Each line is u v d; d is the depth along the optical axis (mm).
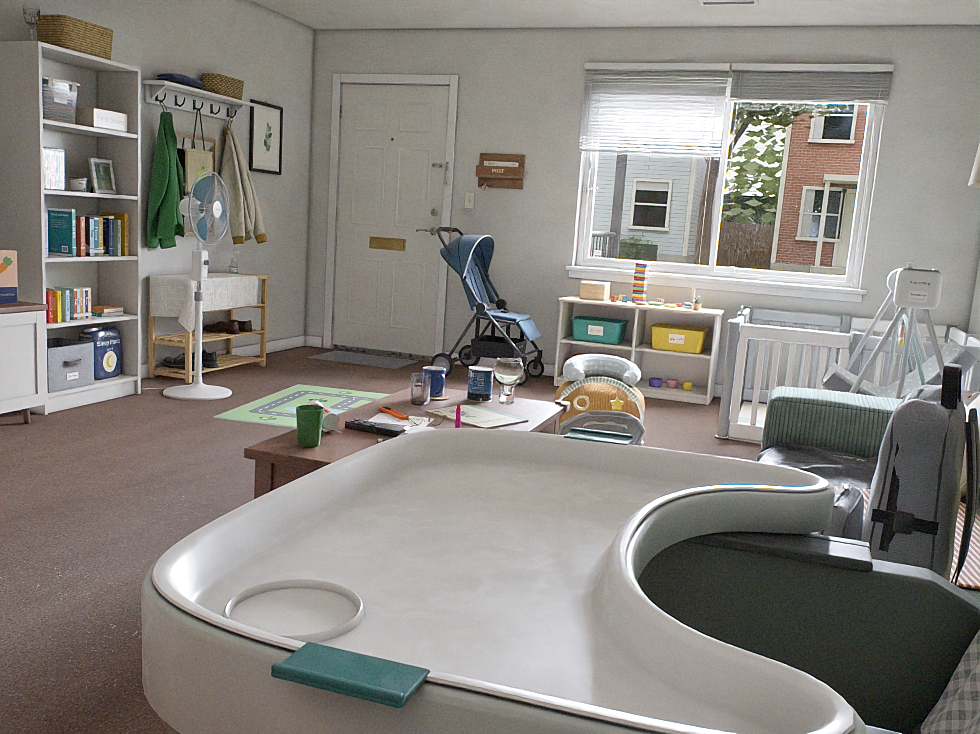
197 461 3668
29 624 2187
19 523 2848
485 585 583
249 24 5882
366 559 617
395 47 6439
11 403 3909
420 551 638
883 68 5350
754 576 733
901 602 697
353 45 6547
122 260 4776
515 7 5543
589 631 524
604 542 677
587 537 686
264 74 6106
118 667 2014
